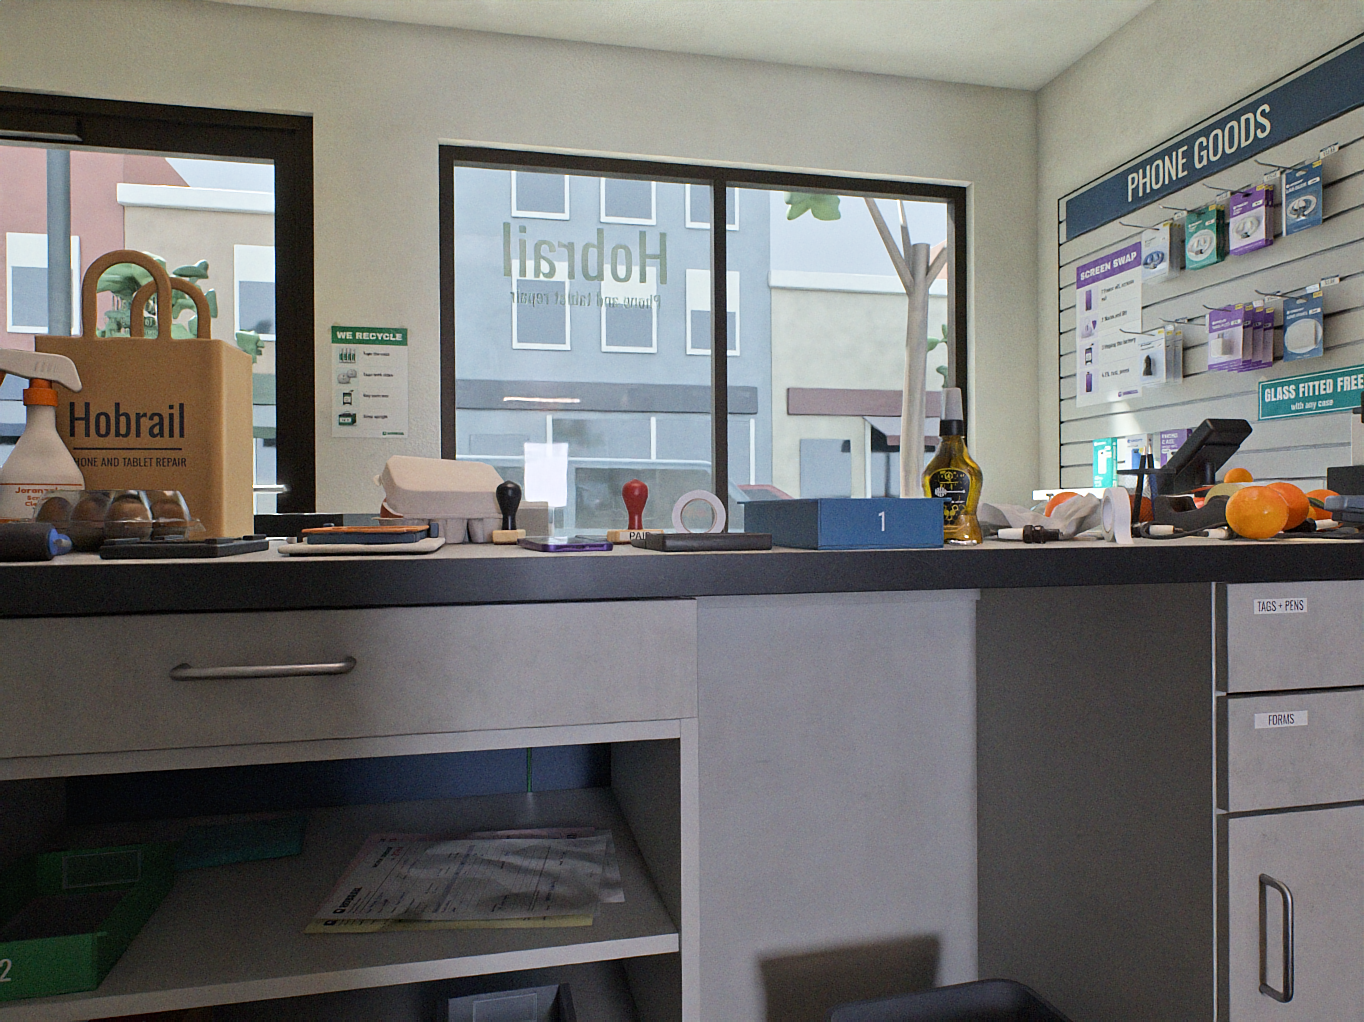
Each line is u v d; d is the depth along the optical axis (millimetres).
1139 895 1106
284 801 1242
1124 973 1133
